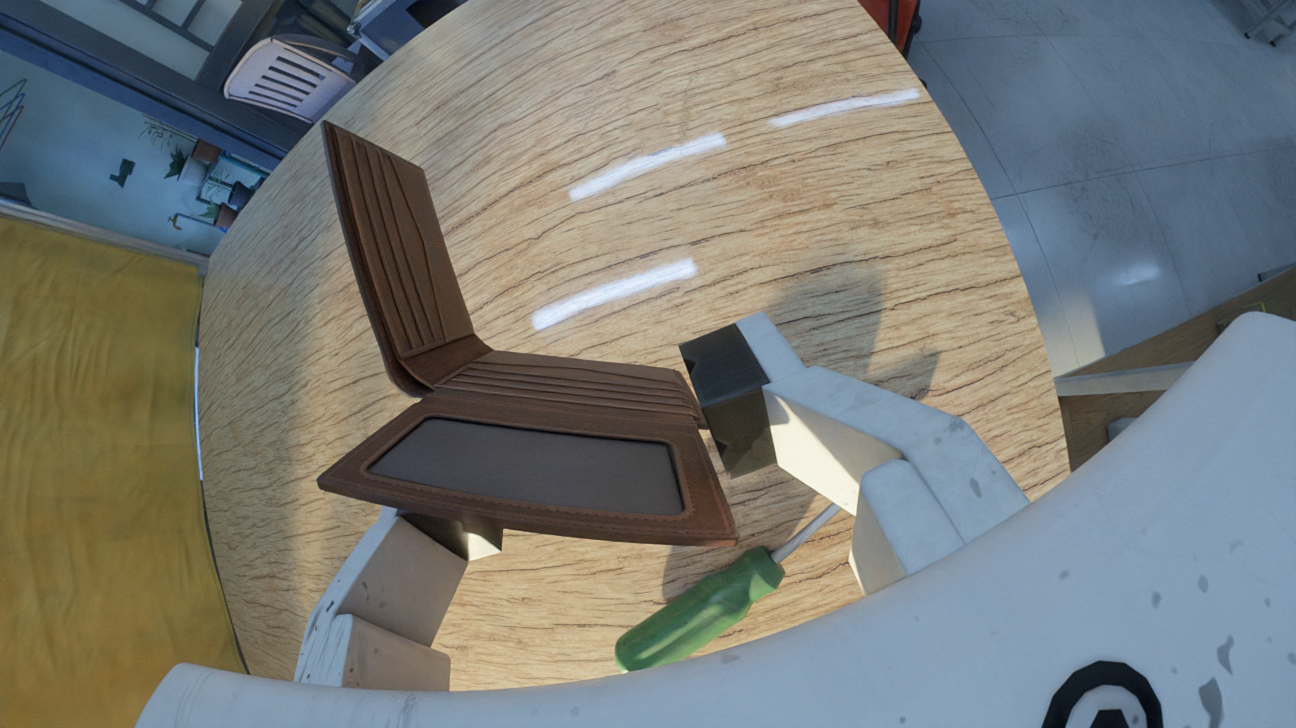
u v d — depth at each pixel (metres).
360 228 0.076
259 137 0.944
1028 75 0.751
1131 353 0.482
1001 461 0.166
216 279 0.460
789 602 0.191
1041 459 0.159
